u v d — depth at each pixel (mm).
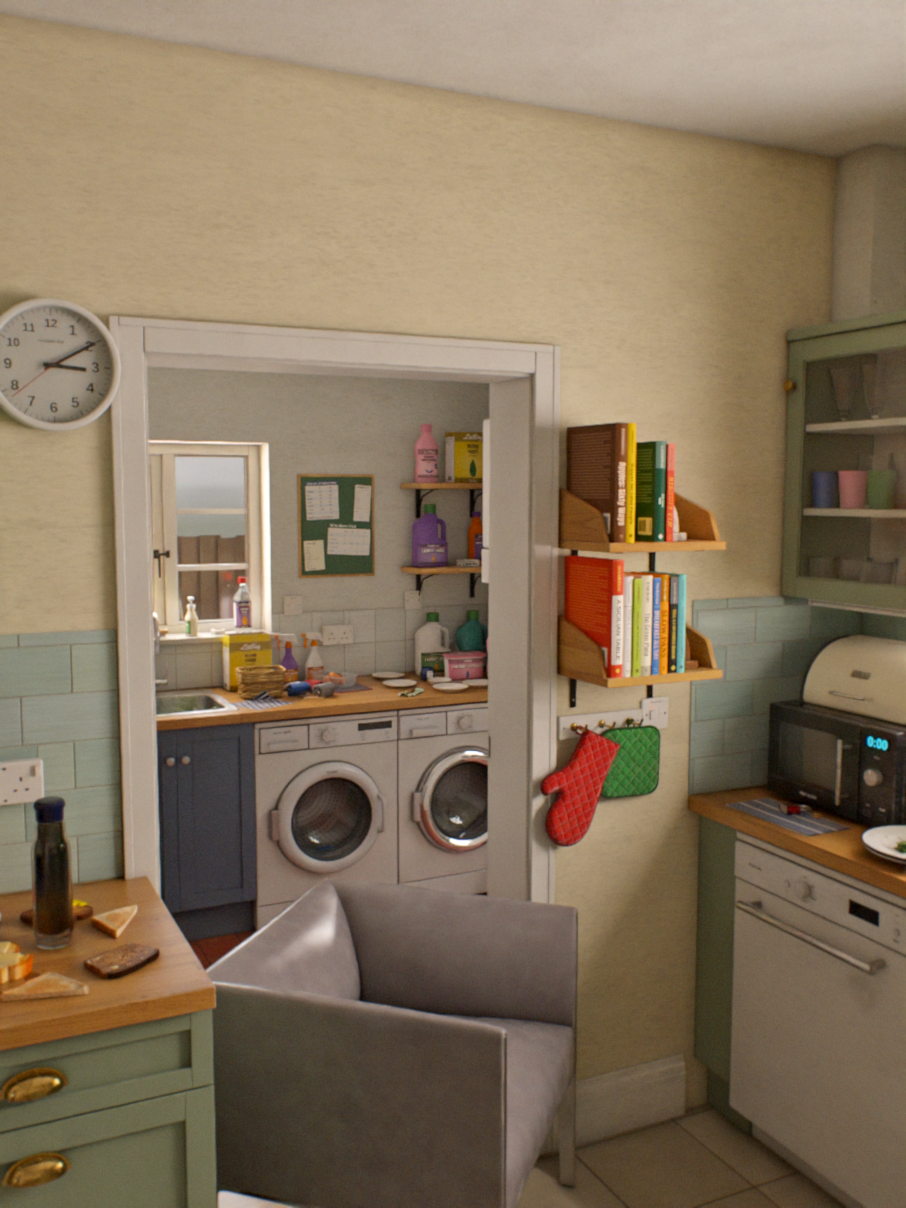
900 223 3026
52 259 2240
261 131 2397
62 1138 1812
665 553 2959
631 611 2659
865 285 3015
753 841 2858
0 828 2292
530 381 2737
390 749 4580
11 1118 1774
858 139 2928
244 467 4985
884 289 3023
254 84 2382
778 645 3152
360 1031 2196
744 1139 3017
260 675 4529
